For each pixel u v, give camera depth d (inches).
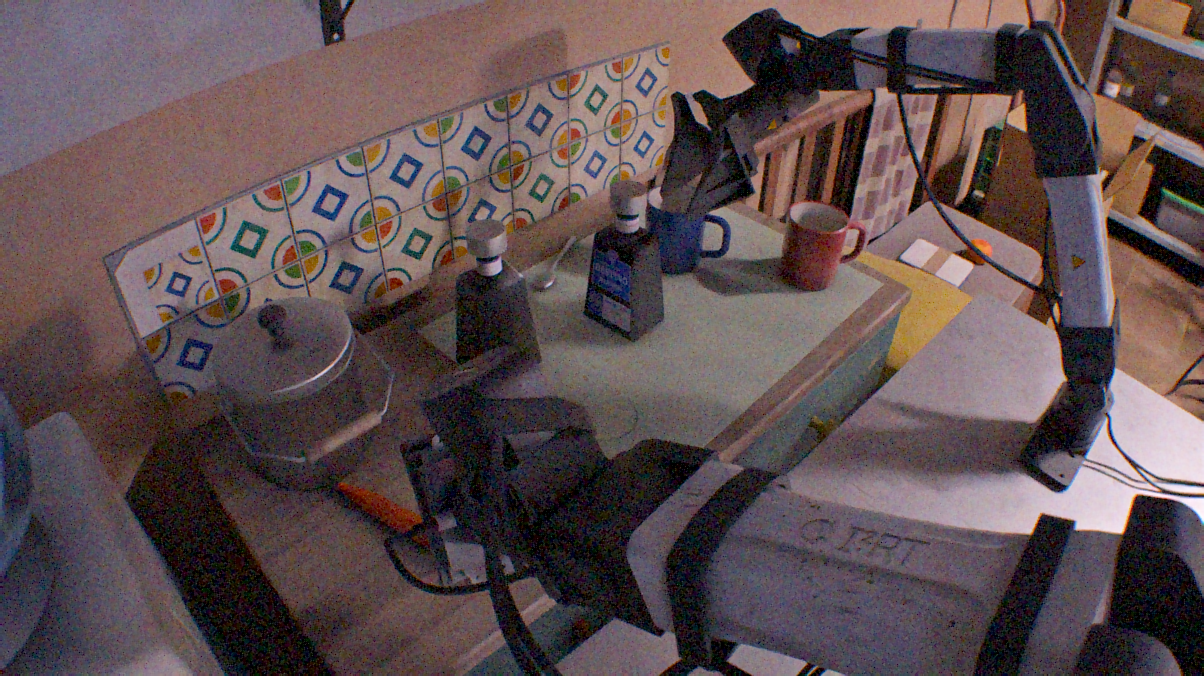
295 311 26.84
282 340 25.52
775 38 30.31
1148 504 7.95
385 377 32.78
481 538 16.78
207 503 34.62
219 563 36.89
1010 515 27.56
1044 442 30.07
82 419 27.24
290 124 28.93
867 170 60.47
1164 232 99.96
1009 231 74.66
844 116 53.86
